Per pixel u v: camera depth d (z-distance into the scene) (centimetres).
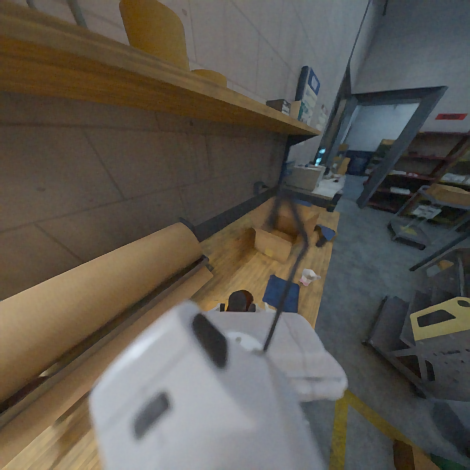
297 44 76.0
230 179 79.5
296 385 9.4
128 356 6.1
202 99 25.9
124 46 14.2
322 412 76.8
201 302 51.2
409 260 186.5
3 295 29.5
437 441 67.9
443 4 178.6
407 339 80.9
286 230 90.0
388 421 74.0
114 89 21.1
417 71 221.8
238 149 74.2
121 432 5.1
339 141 324.4
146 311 37.0
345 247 206.2
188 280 47.1
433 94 207.3
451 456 63.8
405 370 83.4
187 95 23.8
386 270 169.9
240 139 72.1
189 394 5.1
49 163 27.8
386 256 192.1
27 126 23.9
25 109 23.0
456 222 257.4
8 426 21.0
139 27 19.8
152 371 5.6
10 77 15.8
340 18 104.1
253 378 6.3
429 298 102.8
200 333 6.5
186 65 25.4
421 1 187.6
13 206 26.2
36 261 31.8
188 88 20.9
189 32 36.7
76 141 29.5
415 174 266.2
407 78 231.7
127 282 31.8
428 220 297.2
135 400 5.3
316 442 68.4
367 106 614.4
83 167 32.0
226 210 89.7
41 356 22.7
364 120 643.2
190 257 45.2
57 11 21.3
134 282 32.9
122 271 31.7
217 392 5.0
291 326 14.9
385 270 169.9
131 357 6.0
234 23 44.9
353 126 677.9
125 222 44.6
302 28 73.5
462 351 59.6
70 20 22.6
